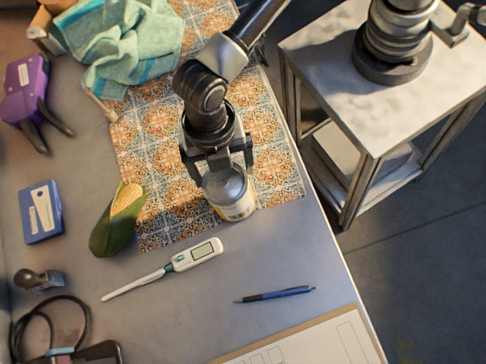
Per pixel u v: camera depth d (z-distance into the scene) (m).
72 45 0.909
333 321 0.652
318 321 0.655
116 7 0.874
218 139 0.495
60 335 0.706
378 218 1.592
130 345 0.685
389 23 0.811
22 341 0.712
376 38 0.859
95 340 0.696
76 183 0.800
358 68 0.956
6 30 0.959
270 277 0.691
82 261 0.745
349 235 1.586
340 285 0.672
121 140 0.817
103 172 0.800
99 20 0.918
